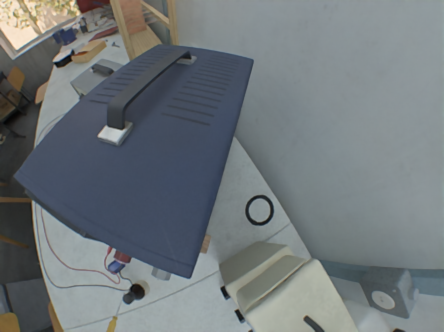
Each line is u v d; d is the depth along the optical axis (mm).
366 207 207
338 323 110
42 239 311
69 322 230
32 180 97
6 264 765
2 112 1227
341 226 276
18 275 767
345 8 107
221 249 367
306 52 194
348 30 122
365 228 218
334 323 111
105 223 93
